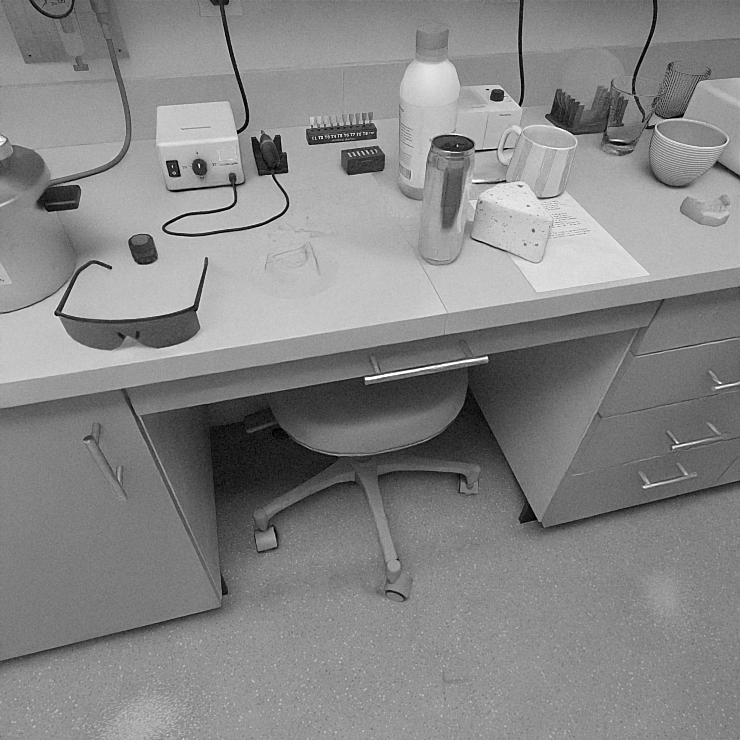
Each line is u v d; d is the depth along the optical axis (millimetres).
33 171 621
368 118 1066
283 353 652
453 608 1270
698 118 974
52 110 922
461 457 1562
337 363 719
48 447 694
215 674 1166
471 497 1473
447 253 724
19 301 653
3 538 804
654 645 1223
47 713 1110
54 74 902
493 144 974
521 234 733
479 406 1561
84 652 1190
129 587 1001
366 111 1056
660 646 1222
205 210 828
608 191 893
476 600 1284
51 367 597
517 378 1297
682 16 1098
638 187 904
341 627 1236
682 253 774
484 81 1072
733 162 921
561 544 1385
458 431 1626
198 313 664
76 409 661
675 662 1200
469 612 1265
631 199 876
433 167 648
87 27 865
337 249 764
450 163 635
